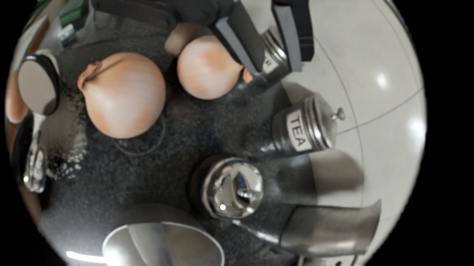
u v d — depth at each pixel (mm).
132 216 71
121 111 72
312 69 224
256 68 63
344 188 170
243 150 181
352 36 119
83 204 65
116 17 156
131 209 88
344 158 180
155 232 61
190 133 156
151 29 182
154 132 137
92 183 83
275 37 166
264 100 242
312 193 230
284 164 211
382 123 97
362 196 117
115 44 143
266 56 194
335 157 201
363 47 106
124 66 72
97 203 76
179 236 69
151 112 93
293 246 118
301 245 107
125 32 157
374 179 99
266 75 219
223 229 126
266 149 202
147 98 85
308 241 102
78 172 77
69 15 80
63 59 90
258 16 297
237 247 120
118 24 154
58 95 66
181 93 169
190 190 123
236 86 219
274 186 185
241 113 203
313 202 223
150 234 59
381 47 65
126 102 73
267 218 157
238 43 51
